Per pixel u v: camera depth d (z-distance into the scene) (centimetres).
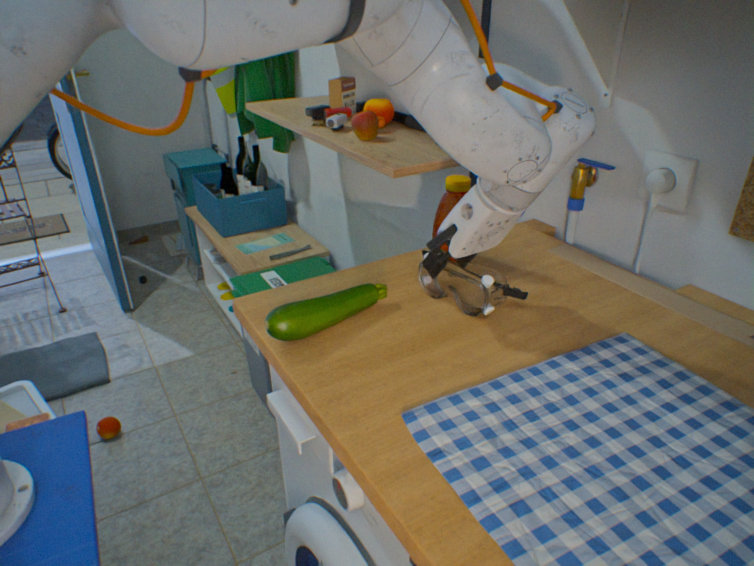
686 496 50.5
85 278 287.5
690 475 52.8
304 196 218.1
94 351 225.3
